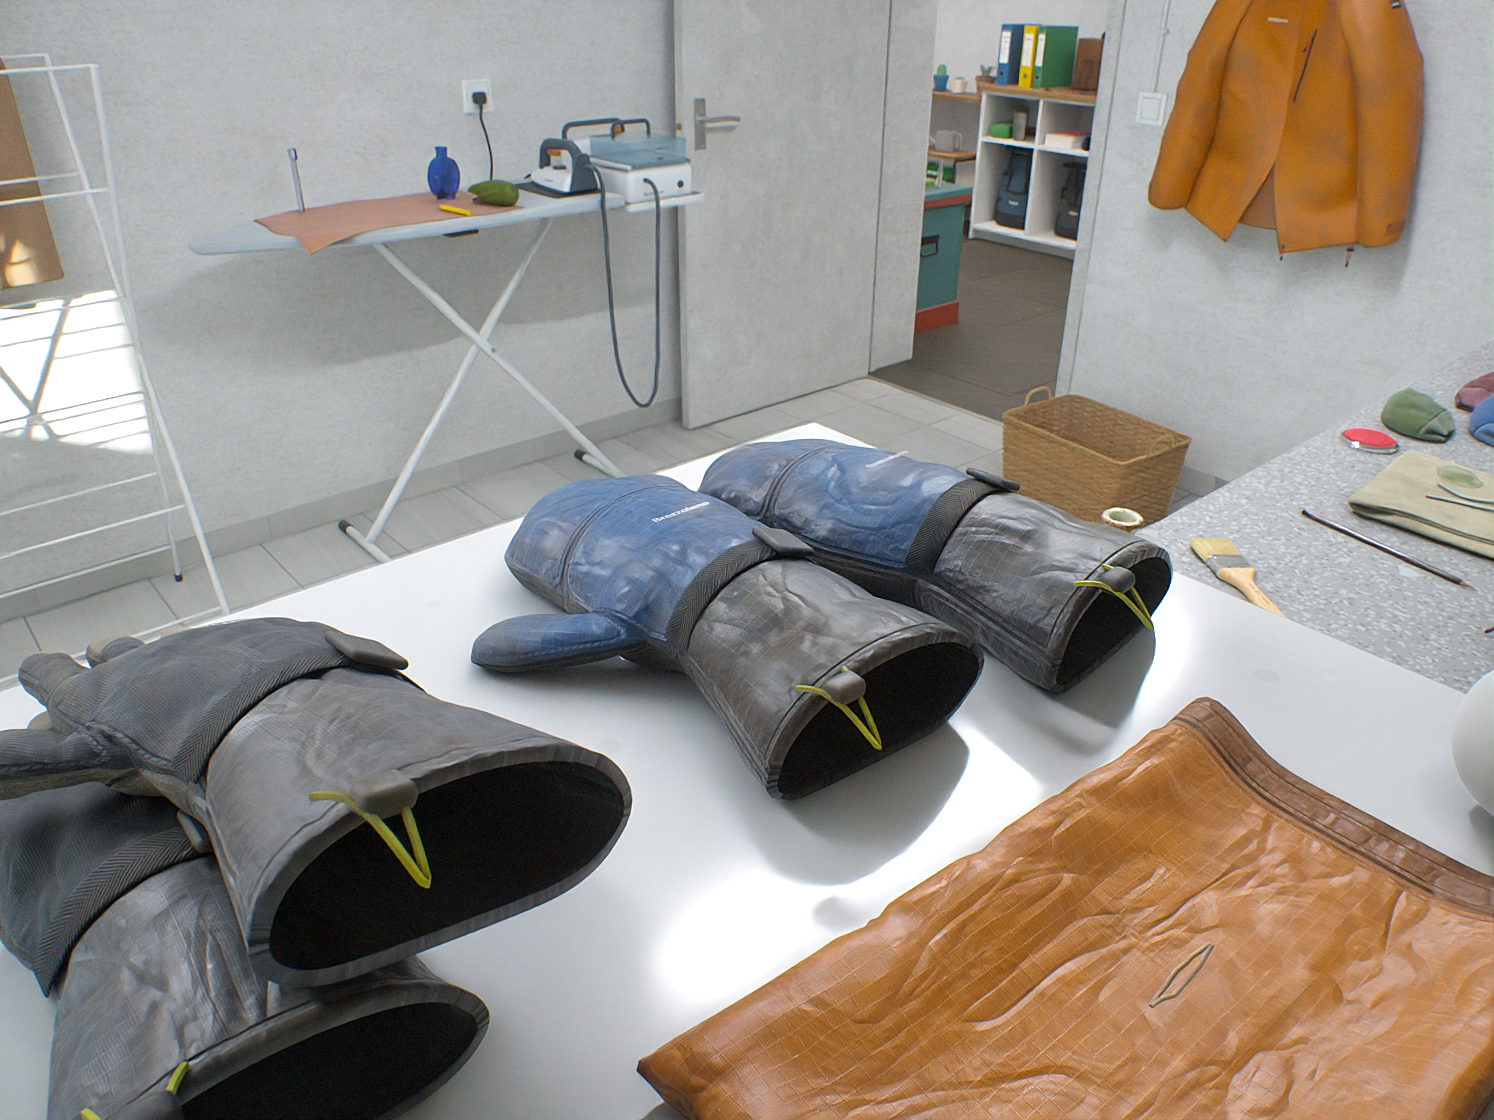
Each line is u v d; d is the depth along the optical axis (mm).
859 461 594
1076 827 405
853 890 401
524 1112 321
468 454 3416
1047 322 5053
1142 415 3479
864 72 3740
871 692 506
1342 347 2944
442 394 3278
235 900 282
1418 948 371
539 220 3275
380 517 3024
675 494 561
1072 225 6174
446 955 372
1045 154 6114
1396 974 361
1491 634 1029
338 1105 321
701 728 485
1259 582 1112
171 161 2564
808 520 577
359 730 310
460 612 567
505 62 3020
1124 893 392
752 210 3643
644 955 373
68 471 2666
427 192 2910
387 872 340
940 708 493
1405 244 2743
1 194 2260
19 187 2270
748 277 3741
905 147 4071
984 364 4507
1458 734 427
